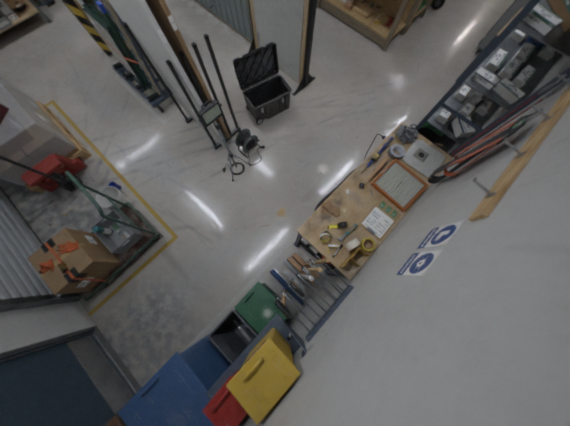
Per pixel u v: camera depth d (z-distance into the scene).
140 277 2.419
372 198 1.726
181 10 3.569
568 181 0.580
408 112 3.033
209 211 2.631
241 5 2.930
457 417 0.376
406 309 0.738
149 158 2.824
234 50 3.336
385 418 0.488
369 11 3.293
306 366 1.052
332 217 1.683
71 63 3.256
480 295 0.532
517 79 1.417
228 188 2.713
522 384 0.338
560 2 1.139
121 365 2.186
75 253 1.956
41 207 2.638
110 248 2.170
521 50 1.480
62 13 3.542
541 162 0.747
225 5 3.157
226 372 1.312
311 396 0.810
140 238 2.323
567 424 0.273
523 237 0.560
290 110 3.036
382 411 0.509
